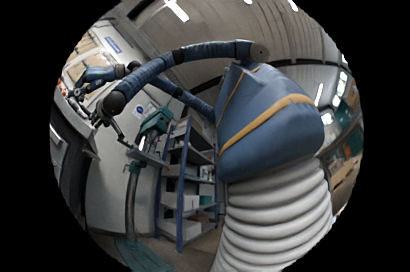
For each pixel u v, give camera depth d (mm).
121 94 169
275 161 112
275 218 65
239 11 585
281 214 64
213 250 345
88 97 291
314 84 1550
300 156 99
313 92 1873
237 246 66
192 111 2468
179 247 312
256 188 131
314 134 74
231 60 1897
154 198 798
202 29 948
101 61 307
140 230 378
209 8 608
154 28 914
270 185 112
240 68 280
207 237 642
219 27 1110
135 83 202
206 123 3213
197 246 420
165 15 641
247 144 155
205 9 632
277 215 67
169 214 843
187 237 471
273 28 718
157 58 265
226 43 277
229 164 182
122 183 541
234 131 220
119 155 622
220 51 306
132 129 849
